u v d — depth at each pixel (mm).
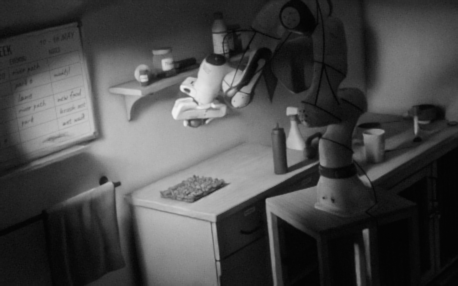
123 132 3214
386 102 4450
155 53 3167
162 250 3193
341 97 2804
